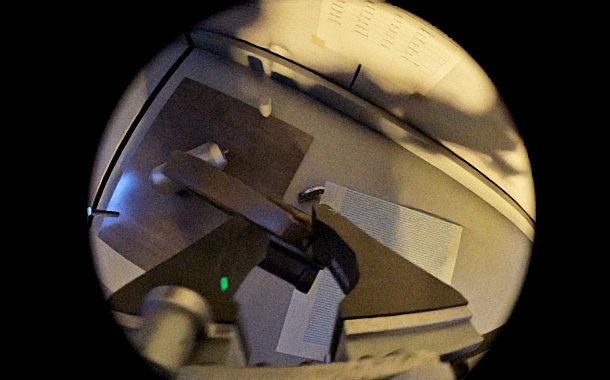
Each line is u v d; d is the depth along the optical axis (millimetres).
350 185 411
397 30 226
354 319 50
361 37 262
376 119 391
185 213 365
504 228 455
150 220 355
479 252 439
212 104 386
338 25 258
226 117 388
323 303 386
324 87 372
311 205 398
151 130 367
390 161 426
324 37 288
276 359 367
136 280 54
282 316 376
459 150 381
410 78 290
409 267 69
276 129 398
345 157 415
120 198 350
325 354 369
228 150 384
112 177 353
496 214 454
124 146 377
